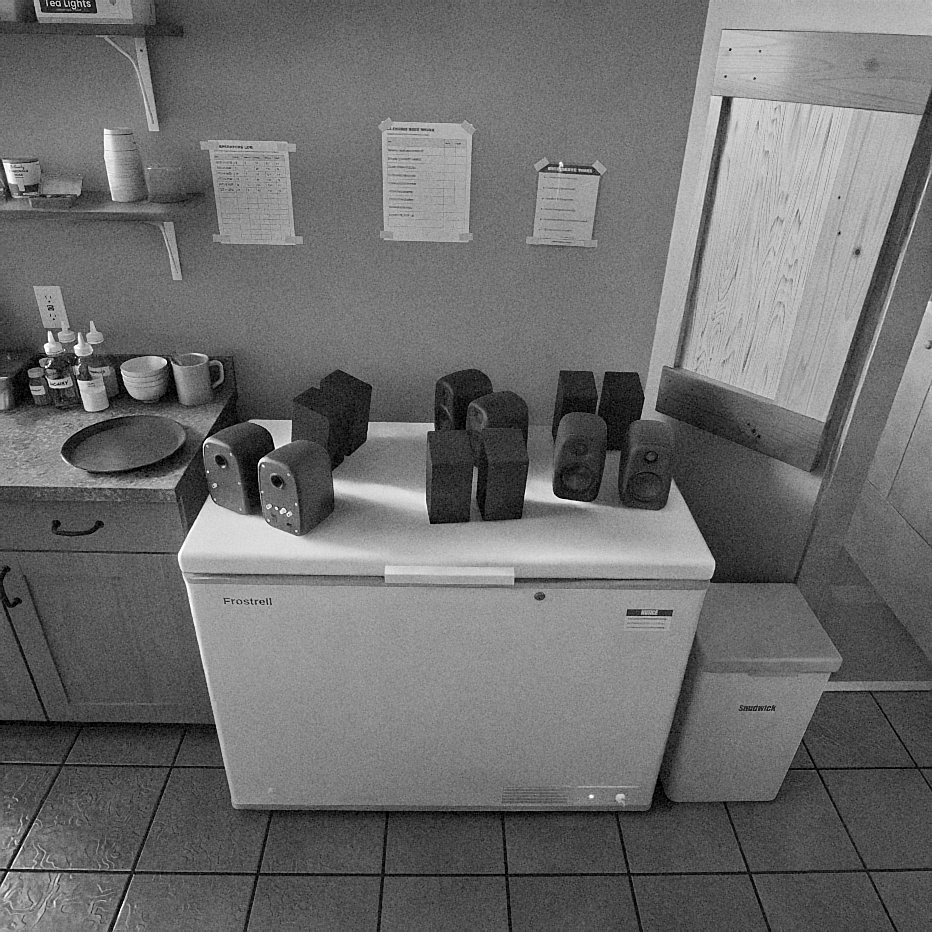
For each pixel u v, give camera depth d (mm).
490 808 1893
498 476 1511
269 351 2017
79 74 1663
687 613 1568
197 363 1977
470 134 1746
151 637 1867
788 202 1627
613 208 1841
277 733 1735
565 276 1927
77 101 1691
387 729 1735
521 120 1734
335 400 1693
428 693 1675
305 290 1932
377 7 1611
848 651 2498
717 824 1922
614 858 1833
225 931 1649
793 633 1771
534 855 1834
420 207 1830
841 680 2381
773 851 1859
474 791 1859
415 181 1798
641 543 1542
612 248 1892
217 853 1809
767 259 1705
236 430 1542
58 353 1834
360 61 1664
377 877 1772
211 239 1860
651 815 1941
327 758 1784
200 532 1524
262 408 2104
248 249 1875
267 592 1516
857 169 1481
